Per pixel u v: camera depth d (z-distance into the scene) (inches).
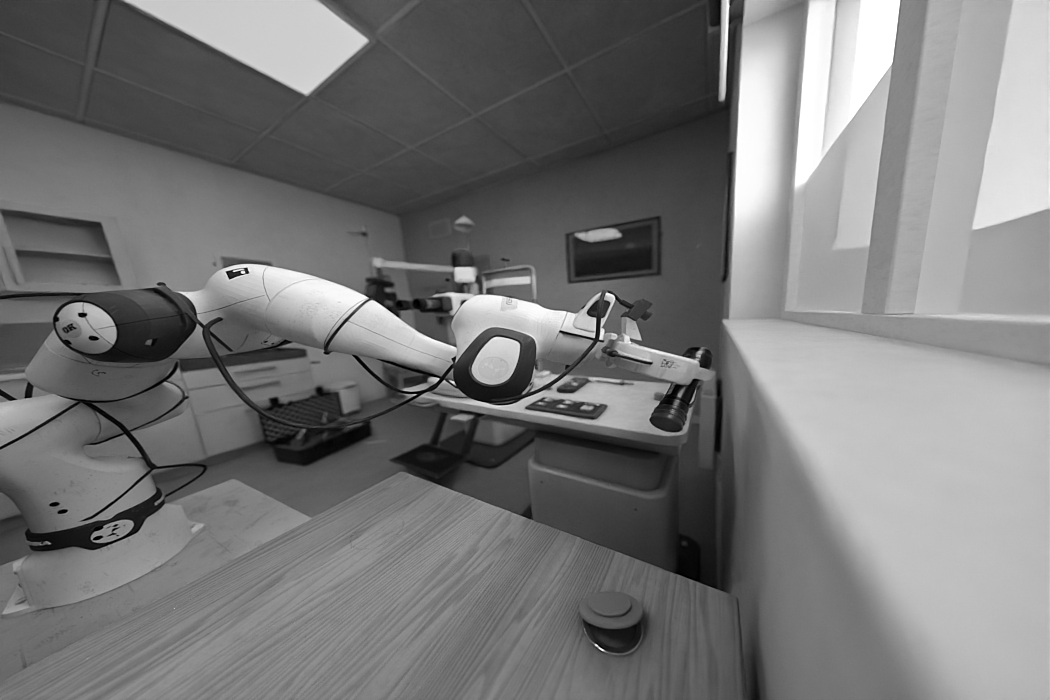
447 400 32.84
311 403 81.47
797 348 10.98
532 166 92.91
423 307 28.94
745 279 36.34
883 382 5.96
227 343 14.60
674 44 52.02
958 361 7.65
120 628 11.44
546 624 10.96
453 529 16.07
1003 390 5.16
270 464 70.95
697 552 39.50
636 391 33.32
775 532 8.52
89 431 16.72
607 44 51.51
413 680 9.42
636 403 29.03
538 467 30.32
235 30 45.75
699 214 76.12
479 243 112.97
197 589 13.01
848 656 4.01
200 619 11.67
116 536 17.42
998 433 3.55
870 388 5.59
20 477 14.92
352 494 57.30
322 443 72.19
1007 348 7.91
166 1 41.32
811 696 5.30
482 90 60.85
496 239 108.75
